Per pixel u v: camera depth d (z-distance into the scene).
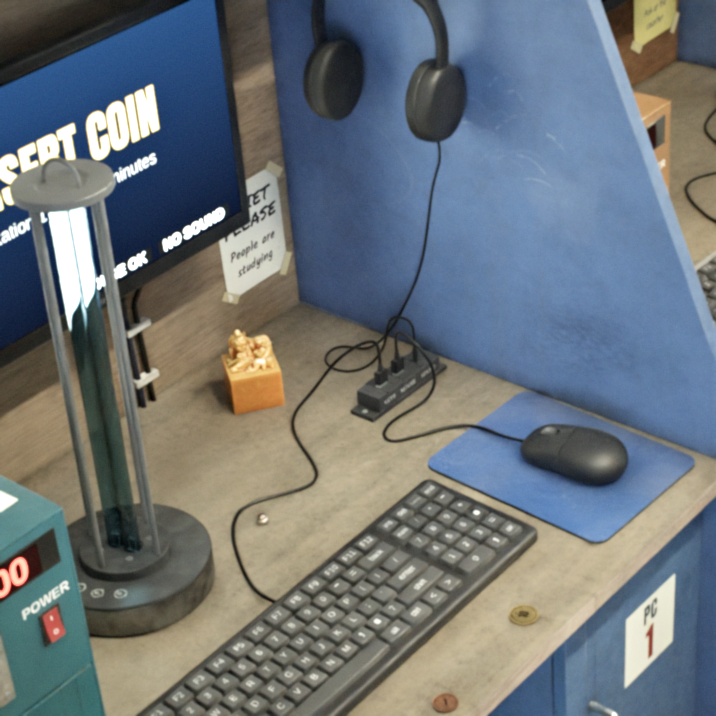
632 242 1.679
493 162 1.751
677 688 1.870
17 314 1.602
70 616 1.329
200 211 1.749
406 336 1.837
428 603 1.559
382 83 1.803
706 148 2.323
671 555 1.753
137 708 1.500
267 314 2.023
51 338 1.646
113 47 1.593
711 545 1.797
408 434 1.816
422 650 1.534
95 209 1.472
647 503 1.679
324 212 1.958
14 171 1.547
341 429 1.833
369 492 1.736
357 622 1.539
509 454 1.765
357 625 1.537
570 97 1.647
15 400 1.756
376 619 1.541
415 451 1.789
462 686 1.491
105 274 1.505
